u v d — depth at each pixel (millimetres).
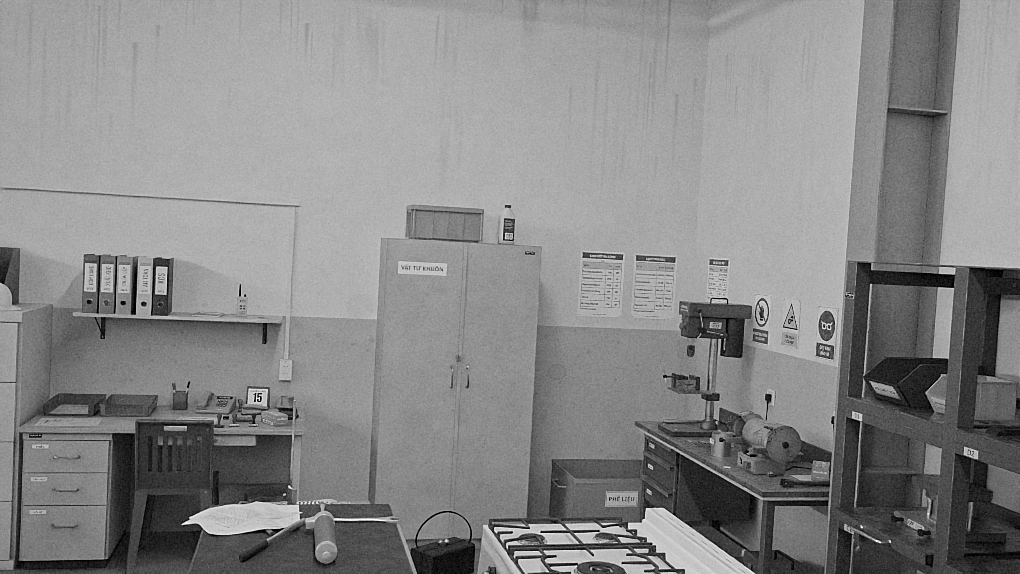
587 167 6088
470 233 5599
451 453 5541
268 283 5704
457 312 5501
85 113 5434
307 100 5692
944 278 3500
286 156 5684
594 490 5648
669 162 6204
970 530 3102
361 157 5779
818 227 4805
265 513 2837
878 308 3949
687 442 5075
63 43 5389
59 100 5401
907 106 3925
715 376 5365
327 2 5685
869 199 3871
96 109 5445
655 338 6253
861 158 3939
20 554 4874
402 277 5422
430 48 5831
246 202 5633
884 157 3916
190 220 5588
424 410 5492
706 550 2706
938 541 2922
